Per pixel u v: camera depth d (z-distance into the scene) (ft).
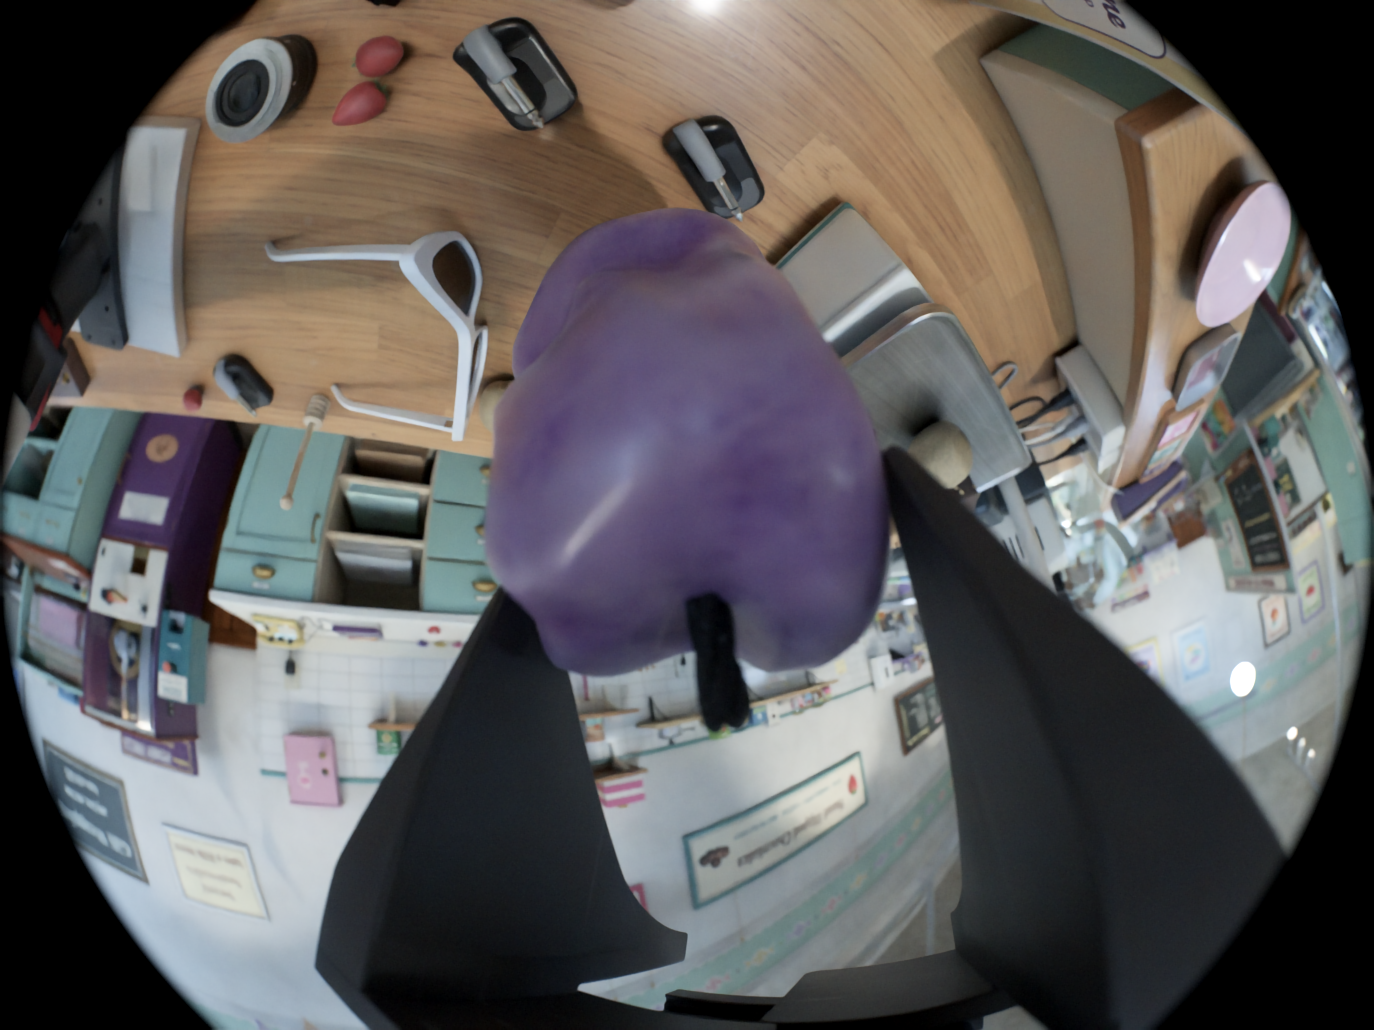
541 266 0.702
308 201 0.362
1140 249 0.261
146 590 1.734
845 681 10.724
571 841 0.201
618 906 0.208
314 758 3.318
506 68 0.274
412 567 4.830
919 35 0.241
